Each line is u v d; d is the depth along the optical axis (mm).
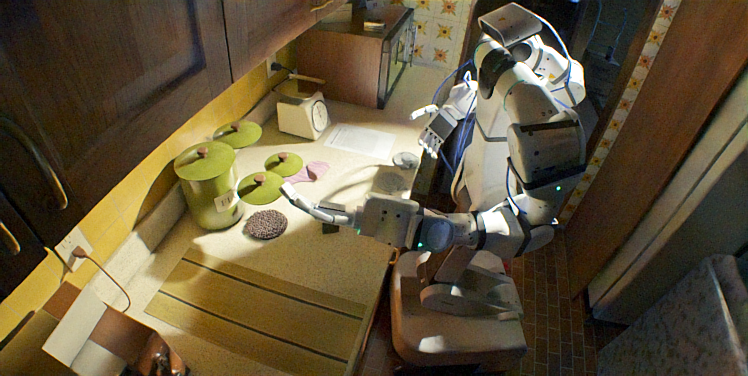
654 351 1149
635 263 1437
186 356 710
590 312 1823
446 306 1361
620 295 1519
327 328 796
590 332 1746
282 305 830
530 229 810
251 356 729
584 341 1706
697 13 1138
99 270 732
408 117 1492
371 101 1475
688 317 1028
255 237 969
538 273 2050
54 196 306
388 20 1473
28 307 550
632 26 3657
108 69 345
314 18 856
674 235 1210
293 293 857
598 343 1693
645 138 1475
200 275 869
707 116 1037
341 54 1374
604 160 1909
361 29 1355
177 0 417
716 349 845
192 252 919
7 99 242
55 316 521
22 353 462
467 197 1096
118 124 385
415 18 1751
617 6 3583
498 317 1414
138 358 499
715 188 1025
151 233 888
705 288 992
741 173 956
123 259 796
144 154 438
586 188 2076
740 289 848
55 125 301
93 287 706
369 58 1353
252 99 1275
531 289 1963
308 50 1400
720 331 856
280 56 1391
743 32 892
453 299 1325
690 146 1130
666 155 1275
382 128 1416
